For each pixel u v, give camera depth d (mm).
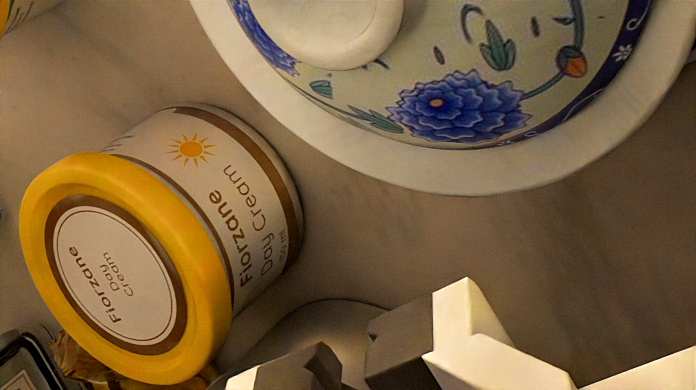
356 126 236
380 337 160
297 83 234
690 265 284
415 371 152
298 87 236
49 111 415
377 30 197
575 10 194
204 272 319
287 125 253
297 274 370
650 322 298
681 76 267
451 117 214
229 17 255
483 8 197
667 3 194
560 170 216
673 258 287
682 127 272
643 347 302
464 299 156
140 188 323
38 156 430
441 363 146
